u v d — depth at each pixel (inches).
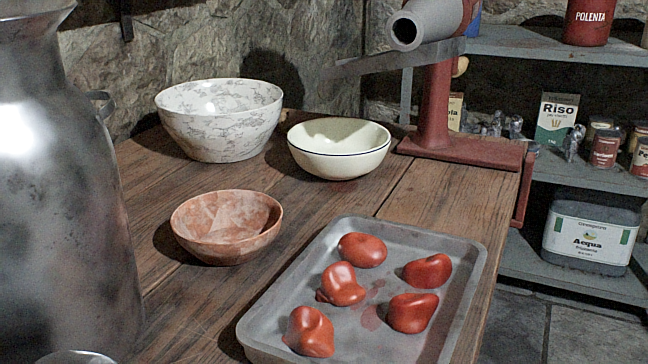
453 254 24.01
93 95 18.70
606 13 59.53
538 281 72.45
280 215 24.49
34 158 14.42
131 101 38.35
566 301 74.45
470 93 81.18
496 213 28.25
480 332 20.17
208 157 33.70
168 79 41.92
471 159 33.44
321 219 27.79
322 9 65.74
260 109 32.35
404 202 29.42
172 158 35.07
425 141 34.87
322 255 24.09
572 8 60.86
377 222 25.14
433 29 26.15
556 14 72.31
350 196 30.11
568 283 70.81
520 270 73.14
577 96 70.36
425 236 24.28
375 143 33.74
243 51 50.95
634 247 78.18
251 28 51.48
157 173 32.97
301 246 25.48
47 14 13.88
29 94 14.61
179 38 42.28
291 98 62.12
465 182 31.63
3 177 14.02
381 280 22.77
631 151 70.32
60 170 14.94
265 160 34.74
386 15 81.57
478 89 80.37
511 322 70.59
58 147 14.90
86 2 33.42
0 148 13.96
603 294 69.47
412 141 35.91
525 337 68.05
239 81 38.54
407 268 22.39
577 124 70.45
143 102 39.52
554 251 73.44
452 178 32.13
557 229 72.04
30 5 17.11
